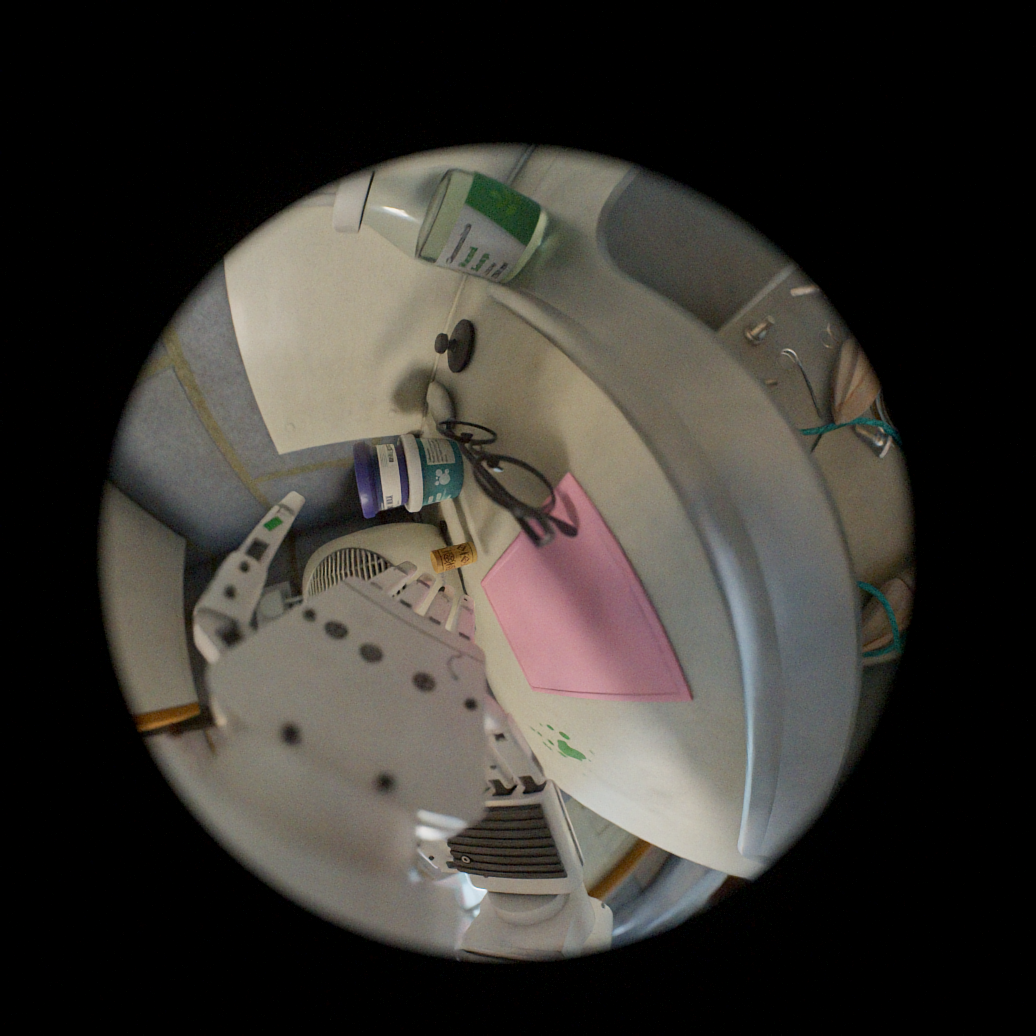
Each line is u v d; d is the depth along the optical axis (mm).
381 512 467
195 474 112
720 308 64
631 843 371
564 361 85
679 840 58
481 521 203
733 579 52
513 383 119
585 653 126
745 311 54
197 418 74
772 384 69
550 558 134
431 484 193
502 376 125
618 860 318
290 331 84
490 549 202
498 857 55
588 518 103
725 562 53
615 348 62
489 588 222
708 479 53
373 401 212
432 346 179
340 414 202
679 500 66
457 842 65
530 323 87
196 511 146
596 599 111
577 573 118
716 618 61
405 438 174
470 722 61
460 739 52
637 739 100
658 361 52
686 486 60
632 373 61
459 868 52
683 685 73
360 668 54
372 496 167
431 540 276
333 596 72
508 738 89
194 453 95
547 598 146
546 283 67
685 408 52
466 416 178
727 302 56
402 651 73
